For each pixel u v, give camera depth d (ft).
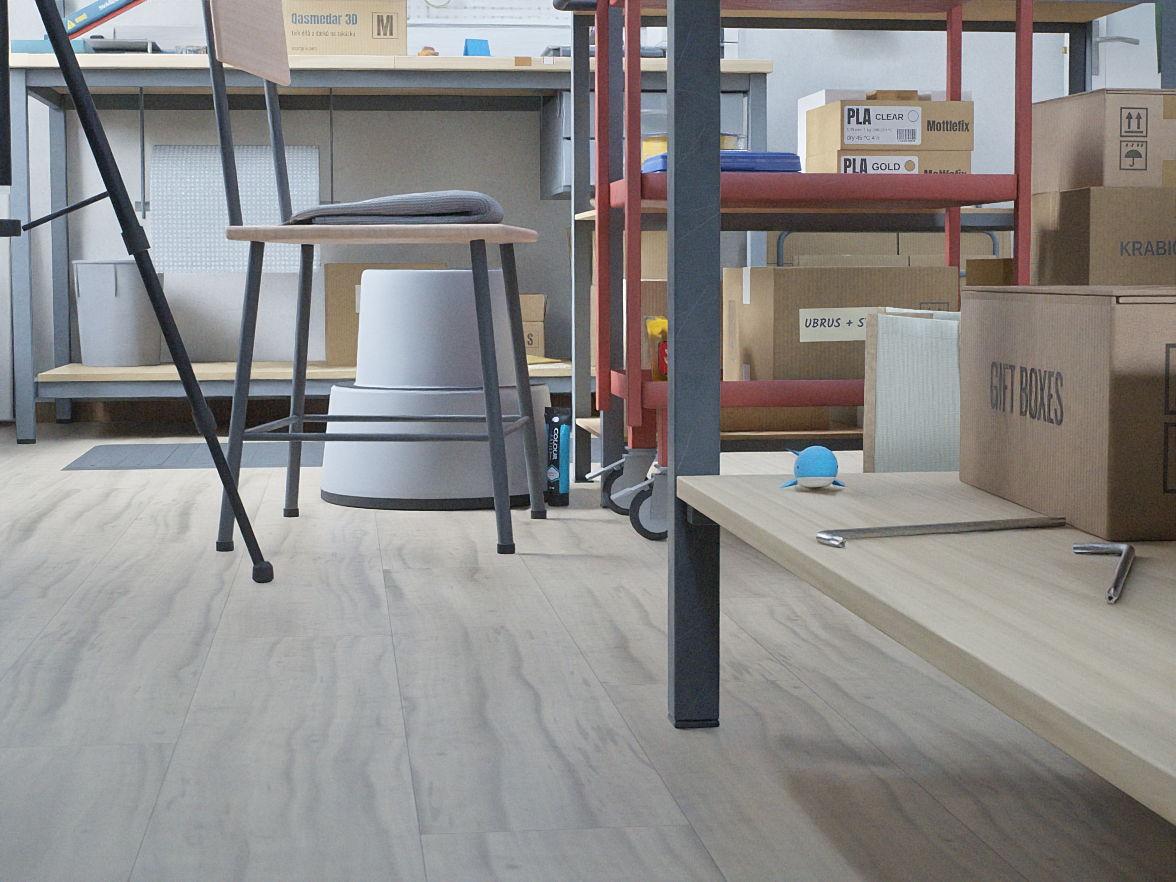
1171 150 10.061
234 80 15.414
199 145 16.088
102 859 4.431
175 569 8.821
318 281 17.923
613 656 6.787
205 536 9.935
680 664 5.687
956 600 3.456
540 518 10.589
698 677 5.697
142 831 4.656
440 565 8.923
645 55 15.757
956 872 4.317
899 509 4.791
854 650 6.876
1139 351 4.161
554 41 17.837
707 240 5.600
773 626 7.351
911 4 10.488
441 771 5.221
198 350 17.842
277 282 17.879
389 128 17.892
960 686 6.267
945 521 4.556
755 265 16.002
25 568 8.859
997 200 9.718
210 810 4.841
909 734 5.618
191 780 5.129
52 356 17.689
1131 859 4.401
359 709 5.969
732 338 10.569
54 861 4.414
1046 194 10.683
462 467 10.992
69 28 16.765
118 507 11.188
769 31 18.241
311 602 7.924
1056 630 3.161
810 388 9.662
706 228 5.597
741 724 5.754
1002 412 4.982
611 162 10.935
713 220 5.597
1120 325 4.154
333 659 6.747
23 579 8.537
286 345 17.933
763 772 5.198
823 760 5.323
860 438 11.240
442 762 5.317
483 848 4.517
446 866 4.379
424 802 4.913
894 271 9.703
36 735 5.631
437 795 4.979
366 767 5.265
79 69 8.189
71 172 17.582
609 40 10.881
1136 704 2.615
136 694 6.186
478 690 6.239
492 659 6.741
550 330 18.214
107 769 5.243
